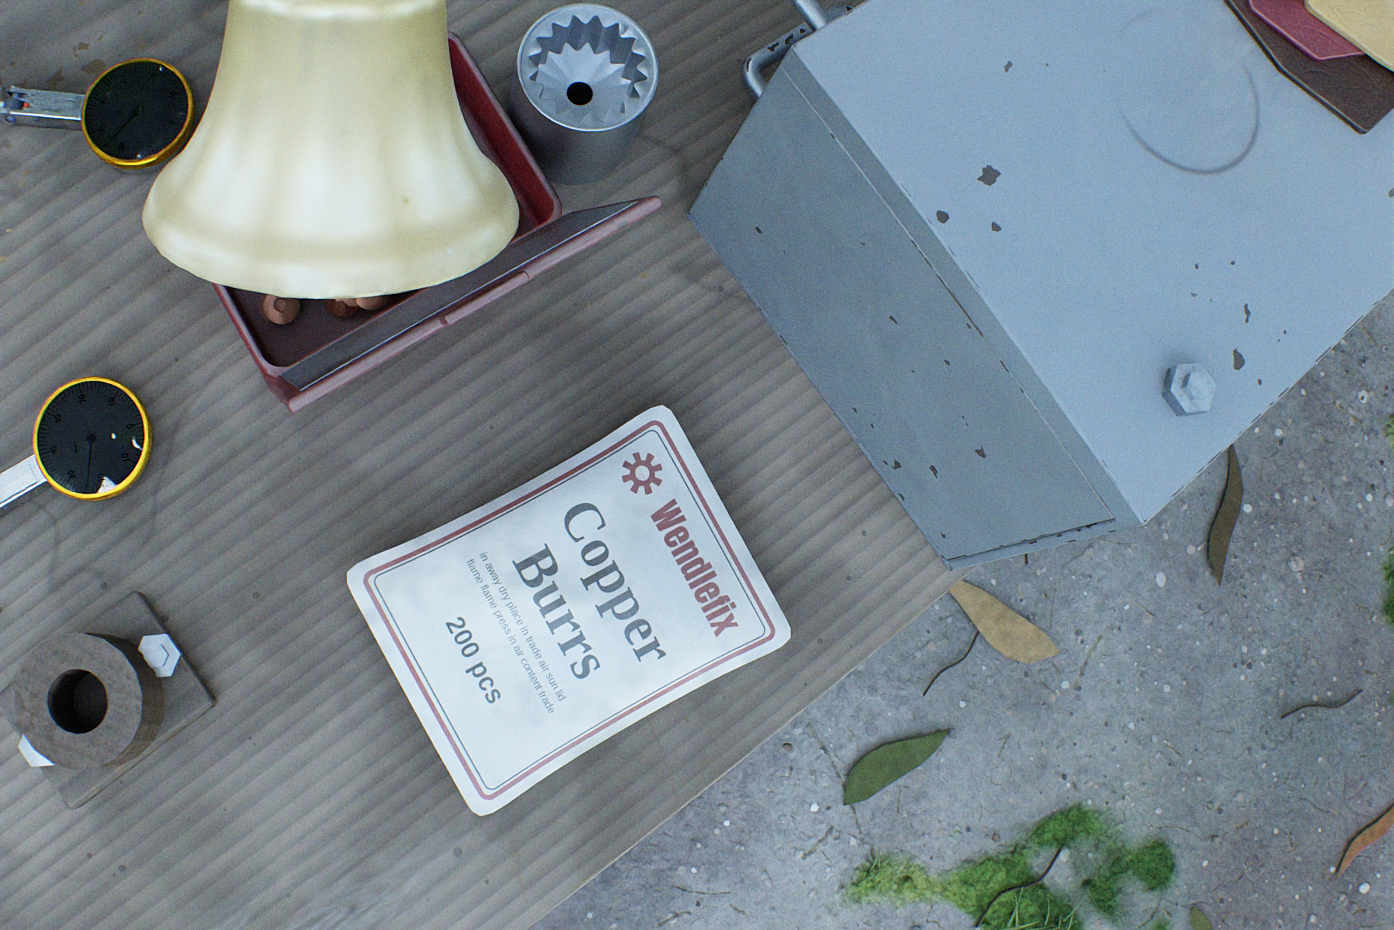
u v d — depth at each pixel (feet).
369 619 1.407
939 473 1.449
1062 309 1.173
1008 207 1.177
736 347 1.576
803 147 1.252
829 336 1.467
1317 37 1.272
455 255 0.896
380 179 0.864
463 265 0.901
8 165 1.417
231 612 1.408
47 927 1.309
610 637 1.428
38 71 1.439
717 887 4.152
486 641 1.405
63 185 1.429
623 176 1.577
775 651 1.533
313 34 0.814
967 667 4.437
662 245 1.575
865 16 1.175
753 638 1.490
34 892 1.312
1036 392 1.179
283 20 0.811
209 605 1.403
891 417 1.463
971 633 4.458
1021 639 4.474
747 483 1.555
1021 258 1.172
